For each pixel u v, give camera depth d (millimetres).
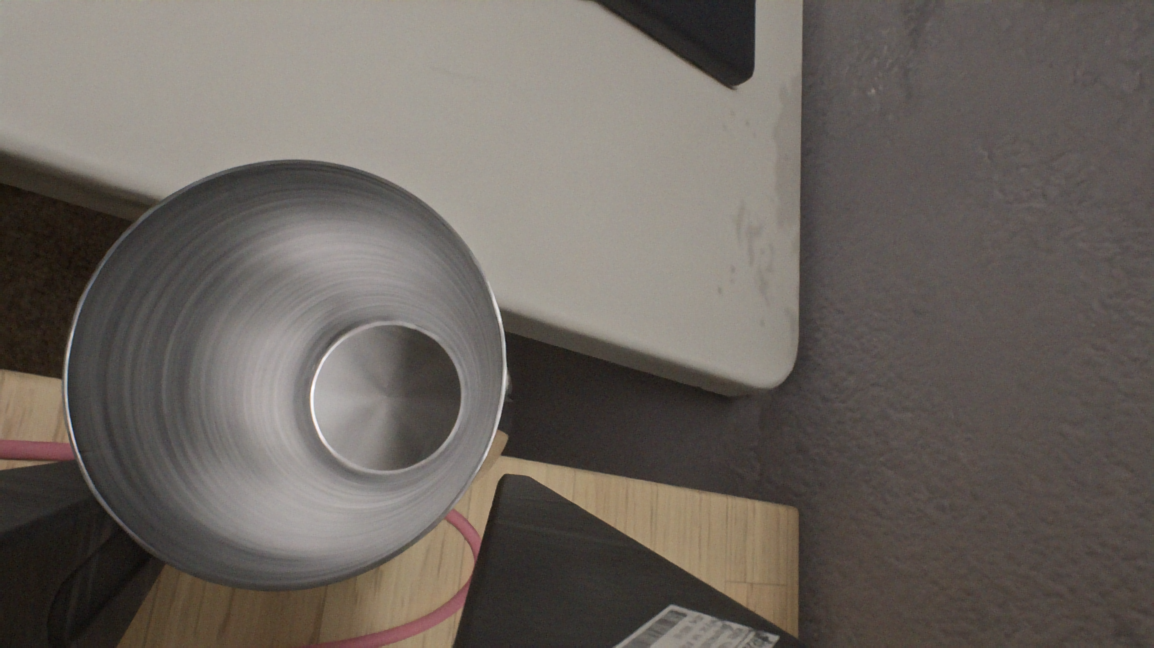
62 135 185
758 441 393
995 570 294
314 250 99
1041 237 310
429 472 122
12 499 70
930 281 342
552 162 287
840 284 378
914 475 326
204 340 96
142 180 196
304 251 98
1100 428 278
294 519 95
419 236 88
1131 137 294
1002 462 301
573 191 291
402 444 126
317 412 126
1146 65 296
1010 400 304
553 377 543
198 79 208
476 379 116
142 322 83
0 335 771
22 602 63
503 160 272
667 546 294
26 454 168
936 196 350
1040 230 311
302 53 229
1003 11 346
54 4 189
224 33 215
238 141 212
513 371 585
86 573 73
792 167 393
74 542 70
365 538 87
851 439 353
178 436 89
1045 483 288
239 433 103
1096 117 305
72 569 70
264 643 197
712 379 340
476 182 263
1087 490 277
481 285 79
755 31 390
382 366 128
